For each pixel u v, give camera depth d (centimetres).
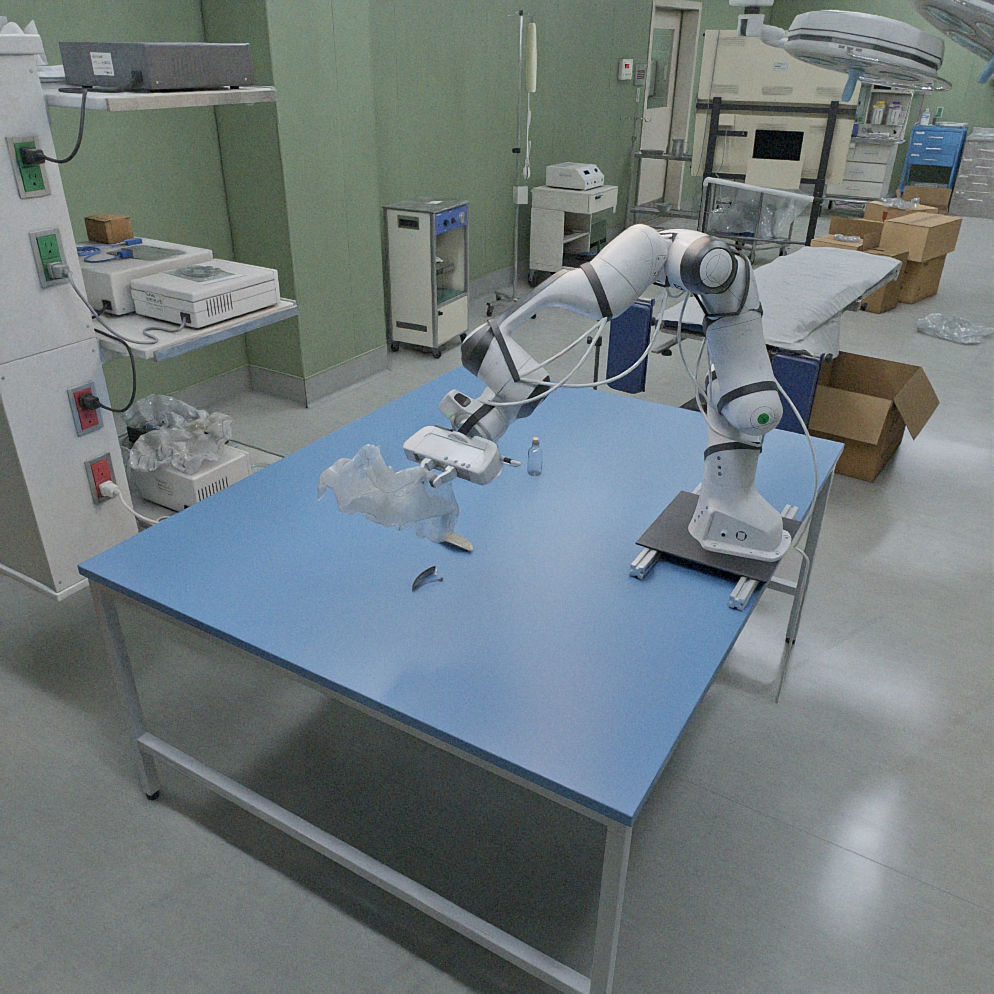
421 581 180.2
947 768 230.4
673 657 159.0
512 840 207.8
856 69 315.6
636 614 170.8
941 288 688.6
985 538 338.6
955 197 977.3
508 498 213.4
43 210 184.3
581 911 191.1
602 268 152.3
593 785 131.4
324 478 221.8
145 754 210.5
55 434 200.4
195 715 244.6
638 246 151.8
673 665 156.9
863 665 268.2
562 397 274.5
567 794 131.6
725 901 193.8
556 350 537.9
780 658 270.7
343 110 415.6
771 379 168.4
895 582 310.0
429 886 196.2
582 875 199.3
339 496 213.2
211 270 224.7
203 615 168.6
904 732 242.2
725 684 259.4
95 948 181.8
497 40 577.5
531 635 164.3
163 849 204.2
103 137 356.8
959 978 178.4
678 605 173.7
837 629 284.6
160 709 246.6
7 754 230.5
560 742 139.3
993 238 872.1
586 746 138.6
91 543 216.8
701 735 240.2
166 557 187.2
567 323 589.8
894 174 1051.1
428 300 502.1
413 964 179.6
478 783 223.6
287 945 183.0
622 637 164.1
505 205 640.4
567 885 196.9
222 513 204.8
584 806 132.2
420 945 183.4
